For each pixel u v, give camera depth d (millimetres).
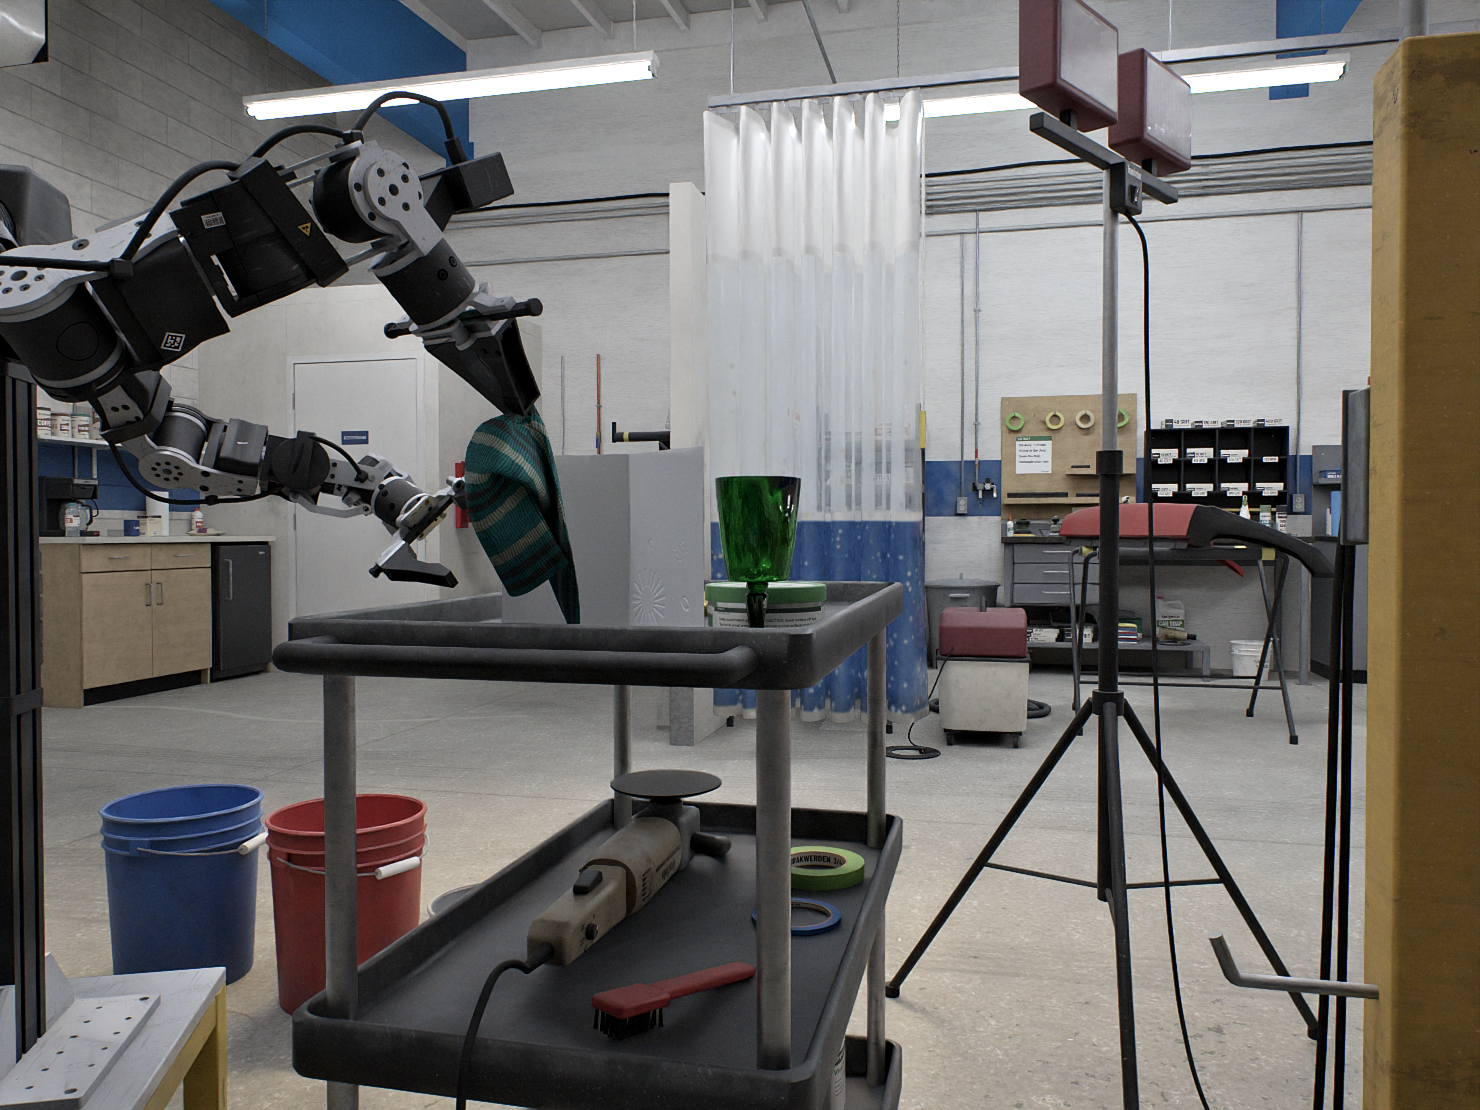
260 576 6992
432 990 1017
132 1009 1017
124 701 5944
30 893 941
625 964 1078
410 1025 945
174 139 7090
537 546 871
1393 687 702
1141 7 7343
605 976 1049
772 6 7899
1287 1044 1957
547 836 3299
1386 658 714
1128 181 1784
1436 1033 696
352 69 7001
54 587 5724
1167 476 7357
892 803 3694
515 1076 829
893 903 2701
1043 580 6867
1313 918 2593
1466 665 688
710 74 8066
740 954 1103
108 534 6413
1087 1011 2092
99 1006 1024
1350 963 2323
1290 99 7136
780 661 773
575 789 3901
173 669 6312
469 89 5771
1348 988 731
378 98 755
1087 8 1681
